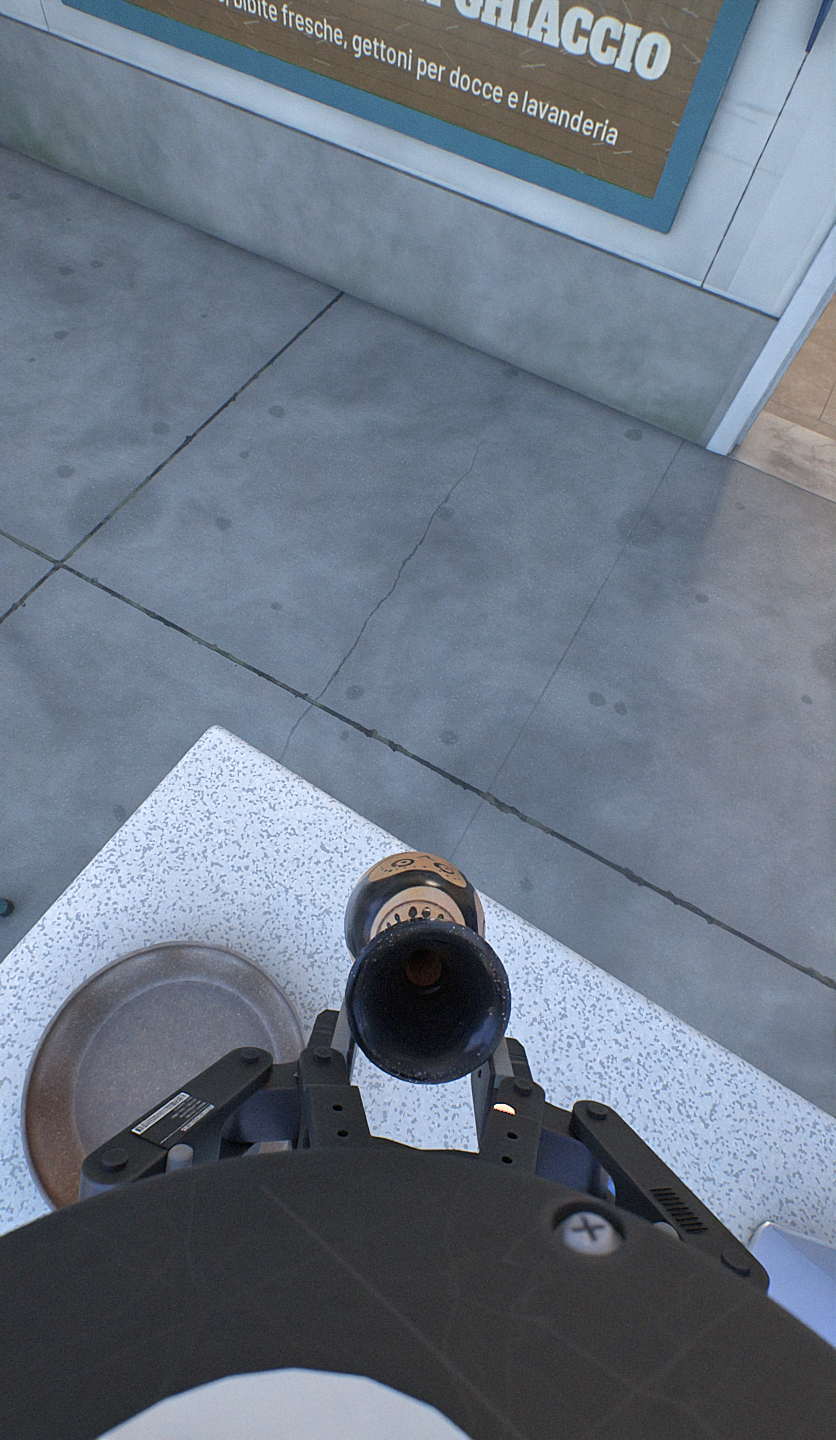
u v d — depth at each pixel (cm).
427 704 136.1
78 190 201.1
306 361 176.3
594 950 117.9
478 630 144.4
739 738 137.5
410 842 123.8
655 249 145.8
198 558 147.5
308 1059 18.9
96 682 133.3
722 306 146.7
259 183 177.1
